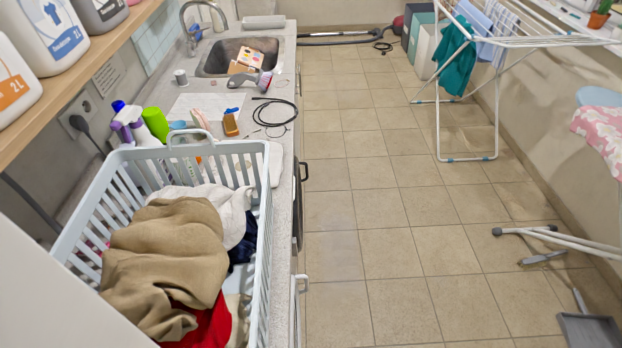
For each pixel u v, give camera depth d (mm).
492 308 1615
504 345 1492
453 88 2116
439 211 2058
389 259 1818
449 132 2642
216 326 593
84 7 683
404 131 2659
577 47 1835
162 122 1106
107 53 687
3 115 470
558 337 1514
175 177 854
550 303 1629
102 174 728
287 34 1879
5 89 472
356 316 1594
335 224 1995
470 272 1755
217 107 1335
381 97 3037
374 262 1806
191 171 994
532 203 2096
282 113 1300
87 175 1004
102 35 730
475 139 2573
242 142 796
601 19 1641
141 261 550
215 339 586
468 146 2512
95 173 1041
